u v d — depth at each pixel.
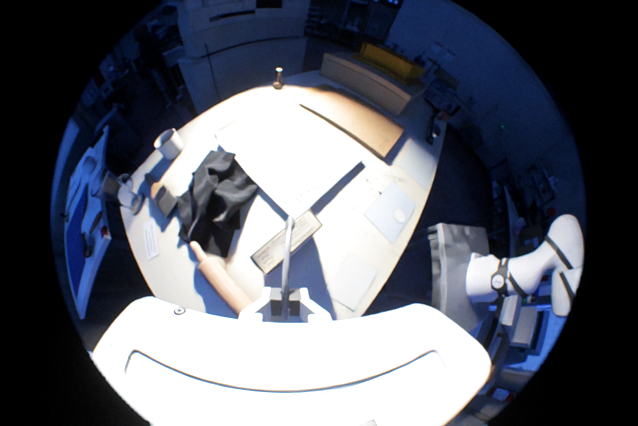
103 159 0.230
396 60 0.381
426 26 0.995
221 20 0.316
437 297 0.311
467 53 0.928
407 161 0.429
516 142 1.352
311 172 0.333
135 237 0.207
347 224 0.322
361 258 0.305
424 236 0.408
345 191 0.346
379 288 0.291
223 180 0.297
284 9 0.473
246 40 0.618
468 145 2.476
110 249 0.431
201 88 0.734
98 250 0.149
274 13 0.478
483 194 2.126
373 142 0.402
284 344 0.052
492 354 0.232
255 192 0.301
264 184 0.304
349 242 0.311
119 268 0.450
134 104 1.273
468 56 0.970
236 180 0.303
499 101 1.158
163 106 1.358
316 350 0.051
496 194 1.952
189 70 0.579
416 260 1.301
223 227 0.250
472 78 1.319
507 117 1.223
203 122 0.342
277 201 0.298
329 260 0.292
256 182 0.303
